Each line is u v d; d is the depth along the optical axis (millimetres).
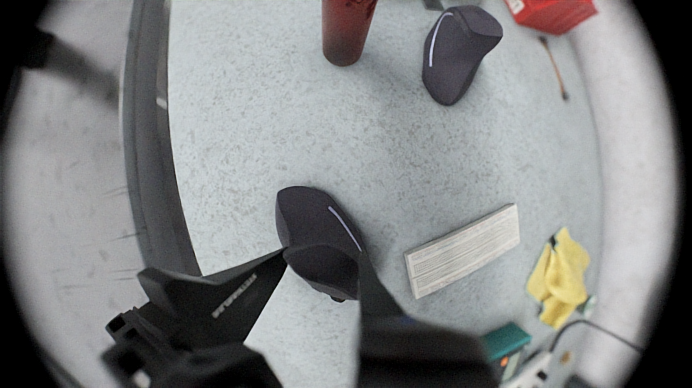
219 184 150
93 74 109
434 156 170
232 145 151
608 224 213
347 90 160
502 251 172
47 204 104
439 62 152
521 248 187
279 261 107
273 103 154
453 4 171
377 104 163
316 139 158
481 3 177
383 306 54
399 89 165
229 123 150
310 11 154
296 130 156
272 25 151
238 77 149
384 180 165
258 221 155
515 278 188
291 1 152
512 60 182
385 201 166
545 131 190
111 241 117
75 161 110
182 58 142
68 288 108
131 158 128
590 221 211
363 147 163
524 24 181
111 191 117
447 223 173
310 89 157
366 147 163
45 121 100
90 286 113
